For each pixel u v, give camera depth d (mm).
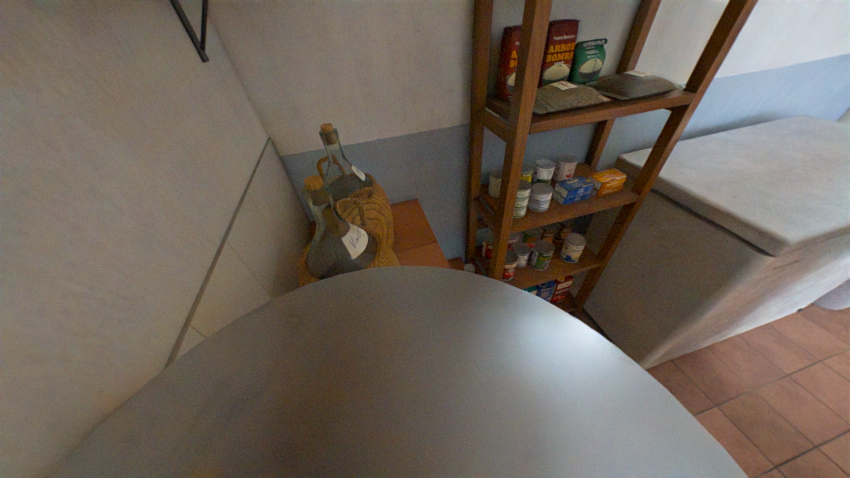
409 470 113
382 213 680
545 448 117
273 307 197
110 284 234
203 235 372
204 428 133
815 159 913
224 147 487
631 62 845
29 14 223
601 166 1165
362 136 802
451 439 121
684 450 121
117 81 293
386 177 910
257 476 116
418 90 765
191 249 342
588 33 795
